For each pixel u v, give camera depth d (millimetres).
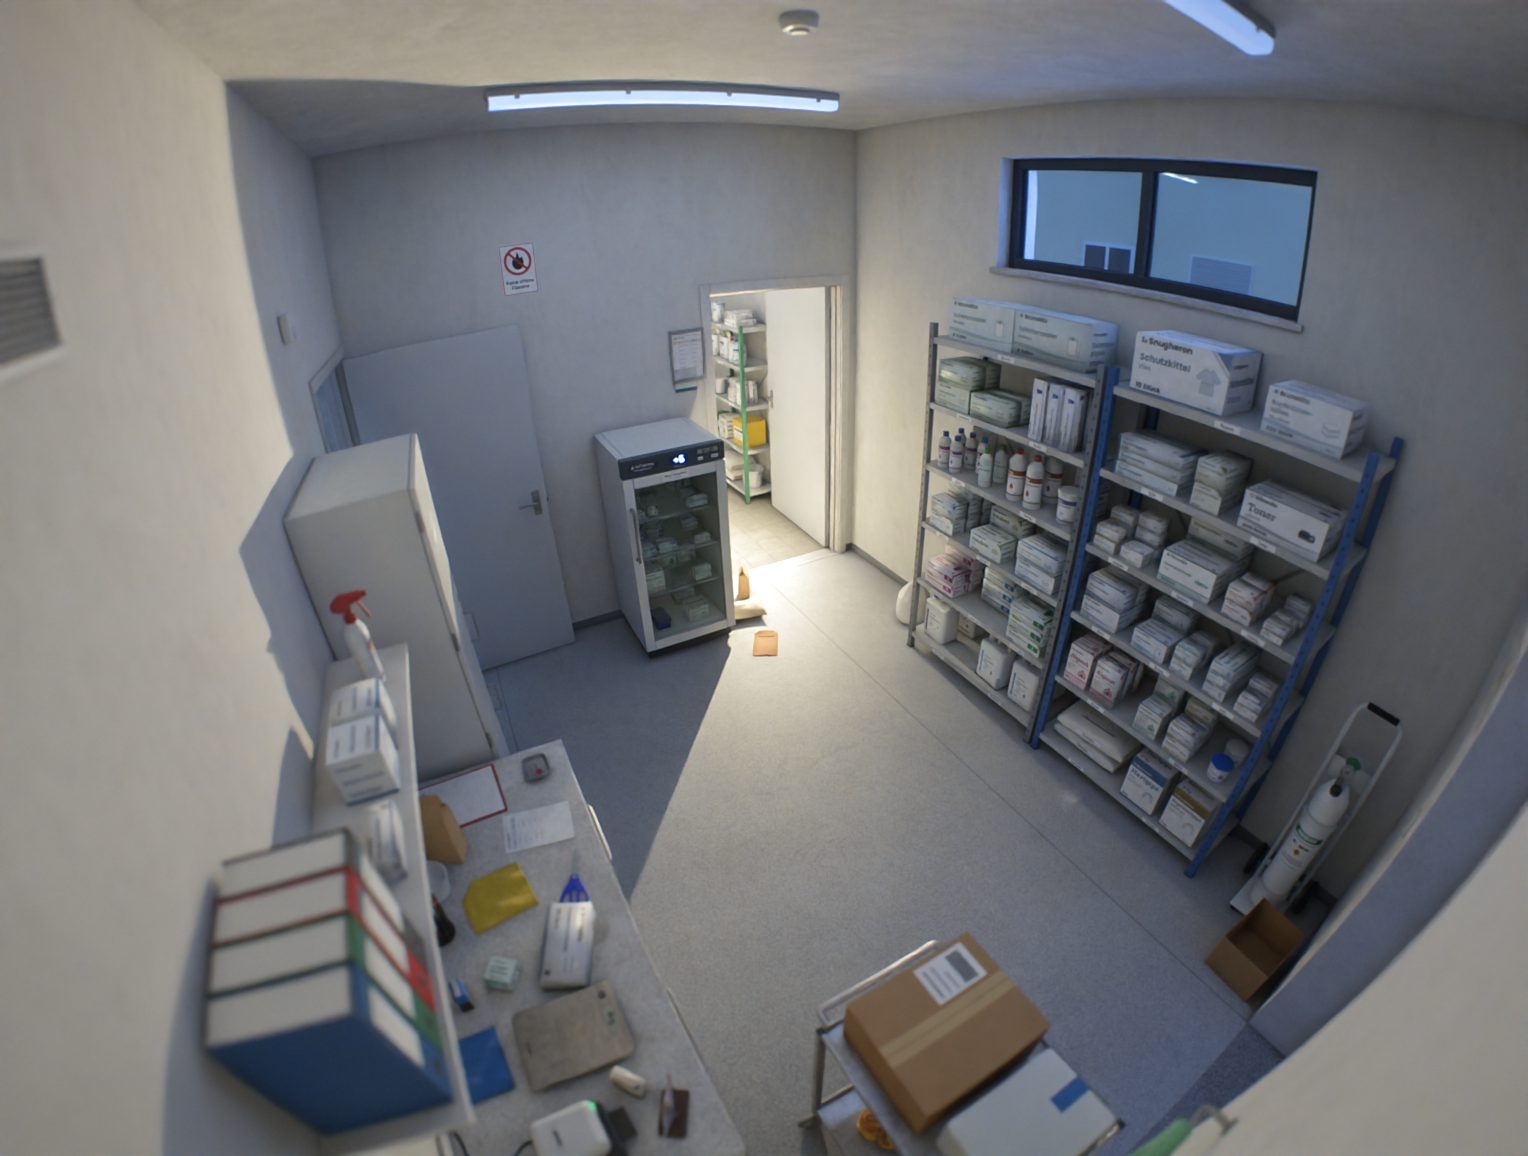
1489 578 1445
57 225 501
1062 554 2879
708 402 4076
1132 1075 1721
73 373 558
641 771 3179
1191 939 2150
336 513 1519
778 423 5438
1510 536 1358
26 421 453
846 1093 1685
